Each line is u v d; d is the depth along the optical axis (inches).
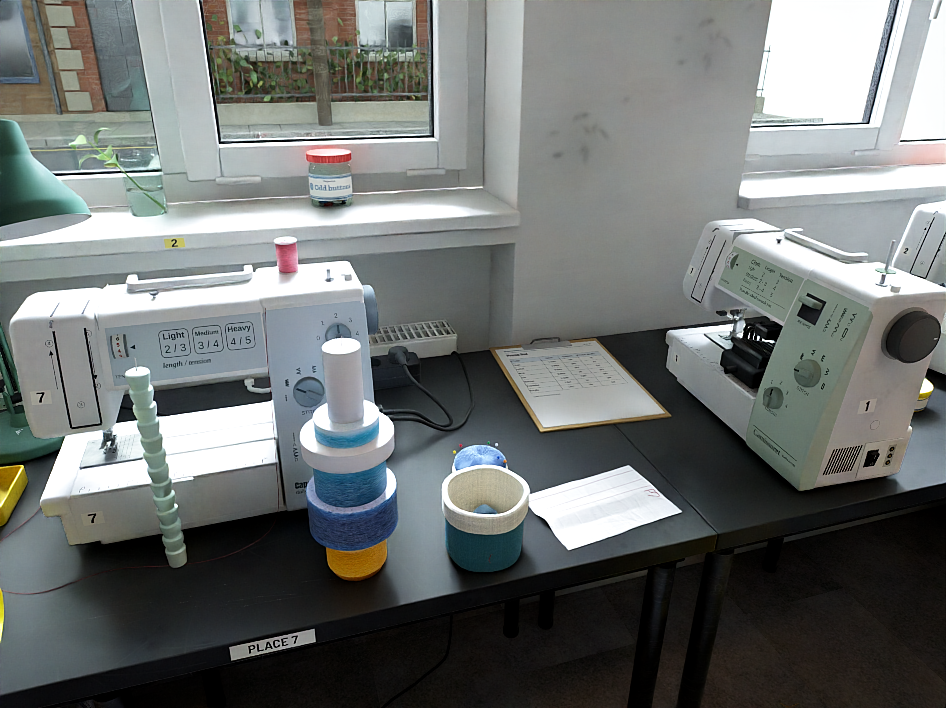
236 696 57.69
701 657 38.94
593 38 47.20
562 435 41.60
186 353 30.46
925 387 44.78
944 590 69.83
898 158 69.52
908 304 32.73
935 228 48.86
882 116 65.77
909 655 62.39
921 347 32.94
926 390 44.27
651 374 49.28
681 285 57.93
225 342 30.91
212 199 51.29
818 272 35.73
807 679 59.92
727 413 41.79
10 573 30.50
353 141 52.31
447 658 61.46
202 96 47.52
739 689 58.91
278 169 50.96
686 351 45.71
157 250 43.06
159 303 30.33
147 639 27.29
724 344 45.82
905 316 32.60
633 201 53.29
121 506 31.10
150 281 31.69
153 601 29.11
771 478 37.80
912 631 64.93
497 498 33.13
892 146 67.49
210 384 47.05
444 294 57.64
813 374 34.48
